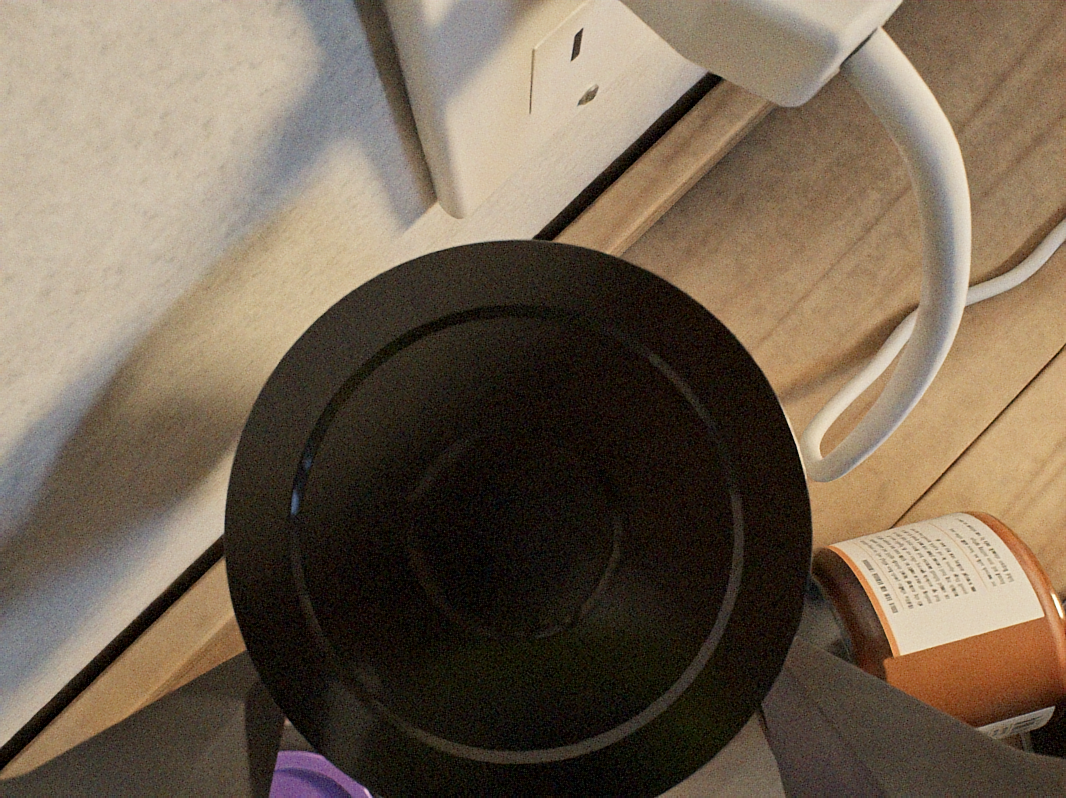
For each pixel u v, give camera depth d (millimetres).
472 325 107
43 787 86
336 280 172
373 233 167
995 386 331
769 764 318
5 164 76
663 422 106
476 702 105
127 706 275
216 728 99
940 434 329
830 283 332
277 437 106
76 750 93
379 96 123
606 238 290
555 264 106
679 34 102
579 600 105
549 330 107
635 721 104
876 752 91
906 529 286
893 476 327
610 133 261
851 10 90
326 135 120
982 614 255
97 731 274
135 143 88
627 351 106
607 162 294
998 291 328
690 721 103
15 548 151
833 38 90
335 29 100
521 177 221
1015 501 328
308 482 107
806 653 118
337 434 107
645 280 106
